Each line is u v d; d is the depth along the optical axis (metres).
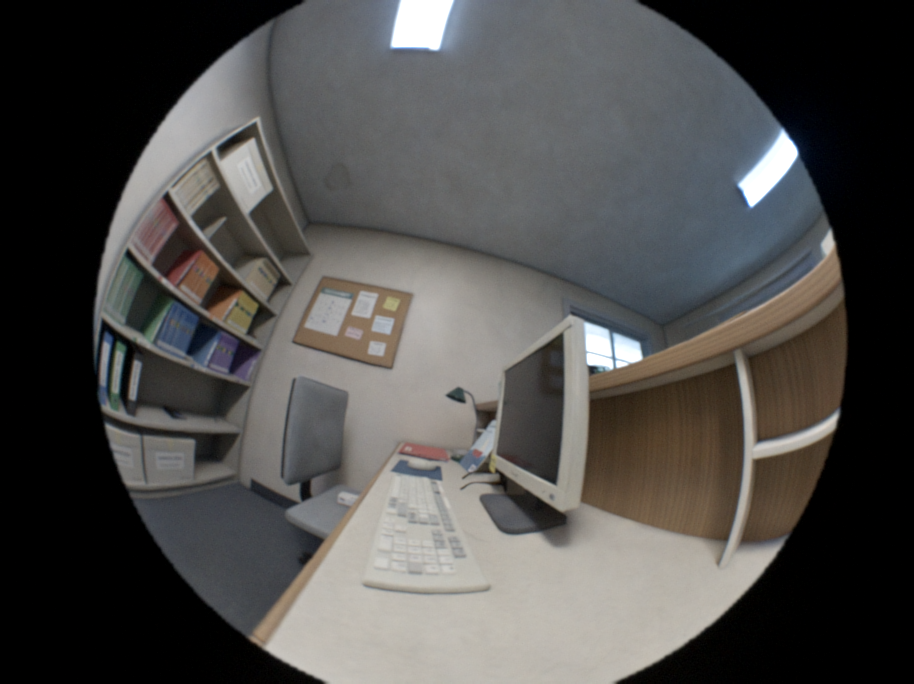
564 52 0.312
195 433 0.513
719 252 0.984
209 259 0.480
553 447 0.302
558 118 0.693
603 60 0.277
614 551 0.163
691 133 0.386
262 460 0.815
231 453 0.709
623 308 2.152
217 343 0.646
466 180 1.205
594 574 0.124
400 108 0.716
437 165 1.107
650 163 0.722
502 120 0.777
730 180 0.438
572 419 0.270
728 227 0.740
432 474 0.601
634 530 0.205
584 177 1.002
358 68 0.414
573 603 0.083
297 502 0.791
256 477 0.747
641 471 0.285
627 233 1.290
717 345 0.152
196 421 0.474
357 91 0.559
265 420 0.927
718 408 0.176
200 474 0.375
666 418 0.276
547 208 1.310
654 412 0.309
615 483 0.334
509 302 1.721
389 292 1.483
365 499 0.308
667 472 0.228
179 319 0.356
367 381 1.235
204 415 0.601
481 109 0.726
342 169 1.087
